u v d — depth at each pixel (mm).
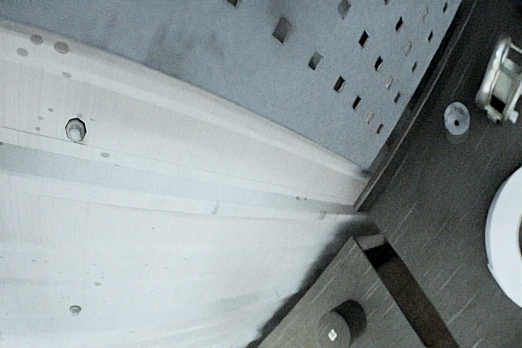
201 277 350
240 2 109
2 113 106
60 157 147
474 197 270
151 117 180
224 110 209
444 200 307
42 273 189
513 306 203
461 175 289
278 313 701
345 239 620
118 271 252
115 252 229
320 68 161
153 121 183
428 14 189
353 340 366
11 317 185
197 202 233
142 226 236
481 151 266
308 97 171
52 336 220
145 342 389
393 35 180
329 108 190
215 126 219
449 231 295
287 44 137
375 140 267
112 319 287
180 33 103
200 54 114
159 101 174
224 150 240
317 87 170
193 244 297
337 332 375
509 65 193
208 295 399
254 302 486
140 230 238
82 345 292
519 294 175
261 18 119
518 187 191
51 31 69
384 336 382
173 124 194
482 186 262
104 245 218
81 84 135
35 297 197
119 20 85
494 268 206
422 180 337
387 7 158
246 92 142
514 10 216
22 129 121
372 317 407
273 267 467
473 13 240
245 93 142
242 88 139
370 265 427
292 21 129
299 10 127
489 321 227
